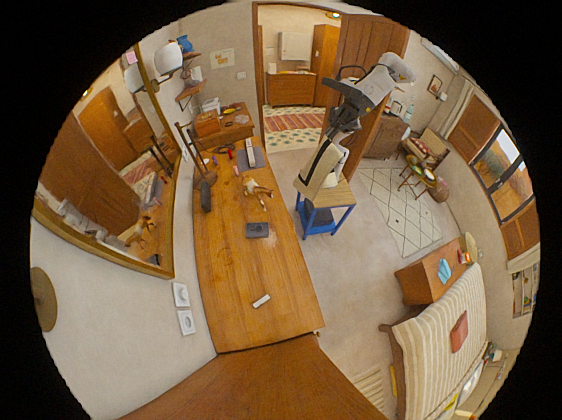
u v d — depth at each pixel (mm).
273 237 699
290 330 581
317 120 2267
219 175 815
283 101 2265
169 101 417
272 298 620
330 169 417
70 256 80
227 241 690
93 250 136
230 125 865
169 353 288
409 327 839
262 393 212
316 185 501
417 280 1092
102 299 147
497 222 734
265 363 375
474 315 730
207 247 680
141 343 211
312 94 2165
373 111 799
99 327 115
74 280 83
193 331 443
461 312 764
